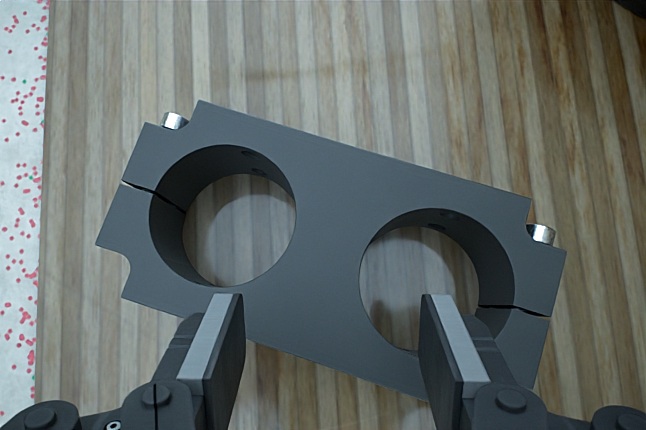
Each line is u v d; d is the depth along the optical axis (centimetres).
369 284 20.8
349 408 20.0
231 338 12.1
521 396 9.0
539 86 22.1
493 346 11.5
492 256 18.3
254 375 20.3
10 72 23.4
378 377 16.3
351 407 20.0
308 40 22.9
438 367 11.4
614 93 22.0
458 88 22.2
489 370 10.7
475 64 22.4
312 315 16.7
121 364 20.6
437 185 17.4
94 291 21.1
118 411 9.7
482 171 21.5
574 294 20.5
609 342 20.1
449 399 10.3
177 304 16.9
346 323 16.6
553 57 22.4
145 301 17.0
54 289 21.2
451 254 21.0
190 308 16.9
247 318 16.8
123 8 23.4
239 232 21.4
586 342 20.2
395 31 22.8
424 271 20.9
